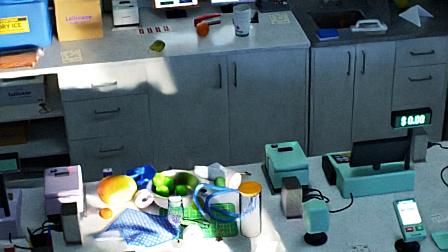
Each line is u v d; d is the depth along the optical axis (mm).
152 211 3333
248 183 3131
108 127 4648
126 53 4536
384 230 3180
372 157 3321
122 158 4758
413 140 3550
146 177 3446
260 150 4883
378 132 4958
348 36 4646
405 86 4836
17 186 4855
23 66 4414
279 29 4754
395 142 3276
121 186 3317
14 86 4638
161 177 3392
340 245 3110
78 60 4478
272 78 4669
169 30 4783
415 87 4850
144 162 4794
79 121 4601
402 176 3356
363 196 3378
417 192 3389
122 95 4568
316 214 3062
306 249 3097
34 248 2989
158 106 4636
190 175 3449
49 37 4629
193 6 4913
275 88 4702
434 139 5051
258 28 4774
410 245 3072
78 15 4650
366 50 4680
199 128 4746
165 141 4751
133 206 3366
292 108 4782
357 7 5007
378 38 4631
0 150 4742
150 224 3255
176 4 4897
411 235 2977
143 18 4951
